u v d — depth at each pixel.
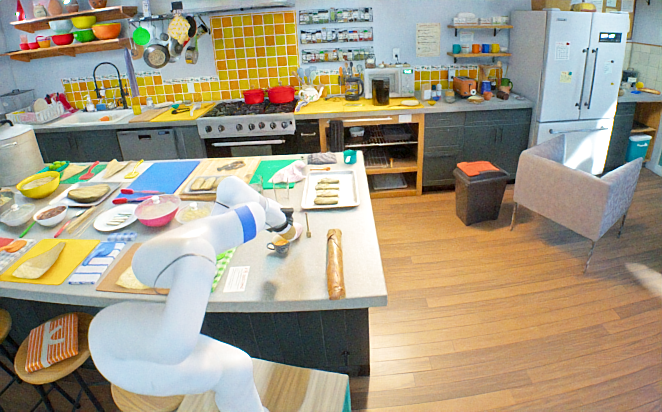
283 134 3.029
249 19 3.276
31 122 2.922
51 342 0.949
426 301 1.983
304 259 1.095
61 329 1.013
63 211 1.266
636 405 1.187
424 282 2.143
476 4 3.365
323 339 1.426
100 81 3.353
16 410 1.160
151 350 0.378
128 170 1.791
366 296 0.933
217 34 3.298
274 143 3.050
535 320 1.757
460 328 1.767
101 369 0.390
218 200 0.778
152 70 3.363
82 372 1.432
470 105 2.964
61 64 3.271
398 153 3.471
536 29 2.932
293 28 3.331
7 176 1.558
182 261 0.463
